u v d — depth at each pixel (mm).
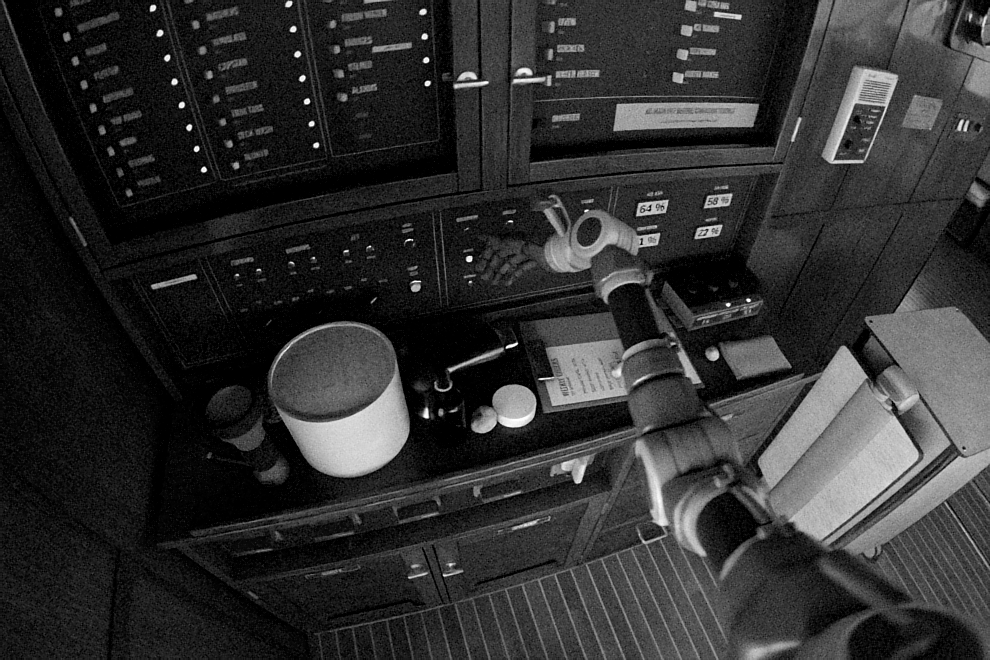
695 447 433
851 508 1021
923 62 933
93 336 641
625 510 1142
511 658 1299
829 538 1213
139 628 563
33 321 496
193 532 652
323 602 1072
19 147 477
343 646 1310
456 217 812
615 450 959
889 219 1381
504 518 969
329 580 974
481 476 757
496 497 880
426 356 932
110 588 531
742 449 1109
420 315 947
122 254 613
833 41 848
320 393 675
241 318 821
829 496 1105
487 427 785
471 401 858
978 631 120
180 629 673
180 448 775
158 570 671
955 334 1015
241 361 884
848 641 147
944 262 2777
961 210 2845
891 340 998
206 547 781
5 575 351
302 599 1025
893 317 1057
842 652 144
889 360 986
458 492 918
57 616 409
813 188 1170
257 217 653
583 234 616
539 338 960
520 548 1134
